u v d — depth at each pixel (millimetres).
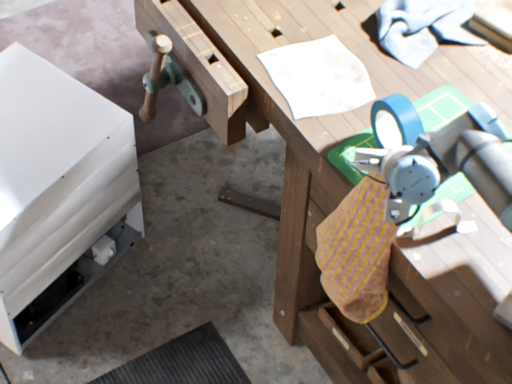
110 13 3397
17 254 2329
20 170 2321
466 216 1762
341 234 1771
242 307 2689
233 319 2666
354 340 2427
